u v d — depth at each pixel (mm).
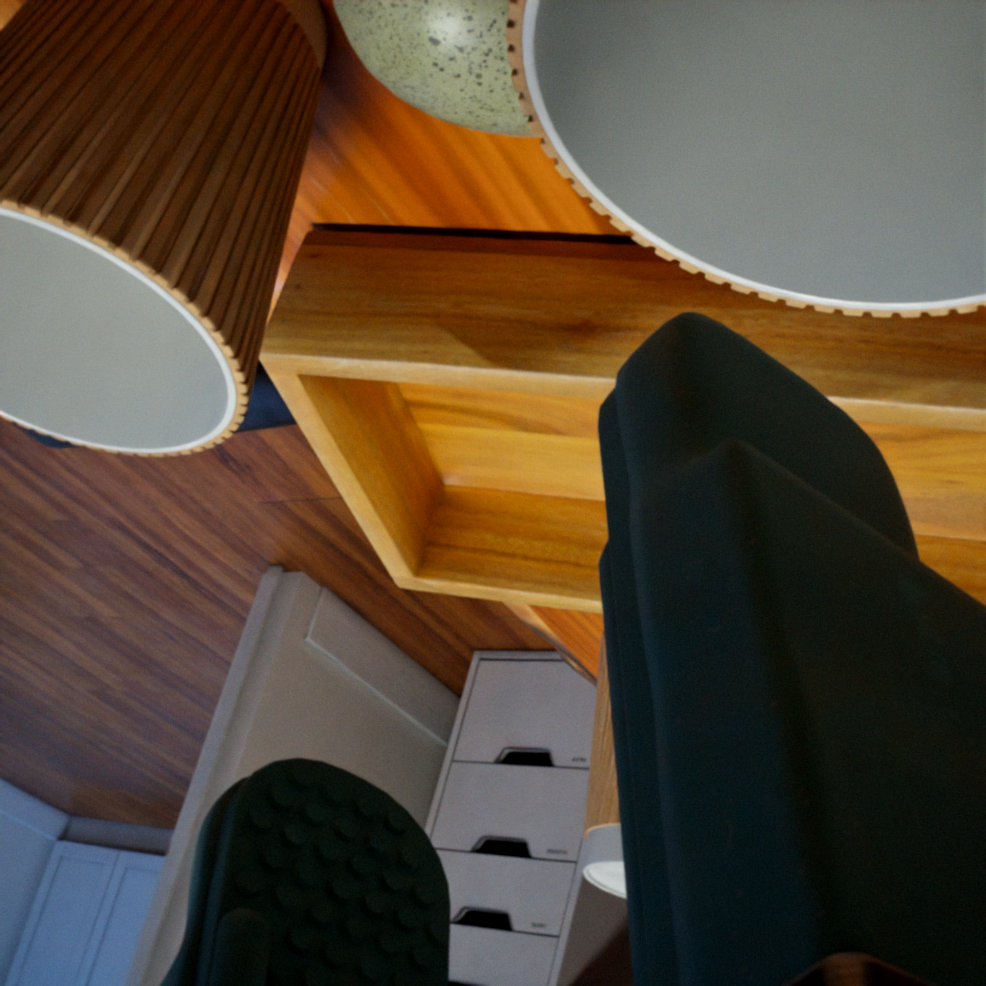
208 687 3504
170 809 4856
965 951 72
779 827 74
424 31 286
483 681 2780
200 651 3279
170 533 2715
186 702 3668
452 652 2881
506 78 293
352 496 491
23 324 371
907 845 76
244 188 320
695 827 79
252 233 322
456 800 2660
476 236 436
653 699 91
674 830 81
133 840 5229
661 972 77
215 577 2852
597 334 400
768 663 83
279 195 336
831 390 373
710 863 77
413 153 409
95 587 3088
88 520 2765
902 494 481
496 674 2773
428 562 540
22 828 5280
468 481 551
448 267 426
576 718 2626
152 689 3647
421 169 415
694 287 401
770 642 84
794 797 74
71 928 5096
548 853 2500
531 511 542
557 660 2727
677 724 87
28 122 293
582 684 2660
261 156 328
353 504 496
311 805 155
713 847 77
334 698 2768
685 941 75
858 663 89
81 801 5159
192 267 299
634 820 87
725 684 85
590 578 521
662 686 90
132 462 2482
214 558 2767
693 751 83
